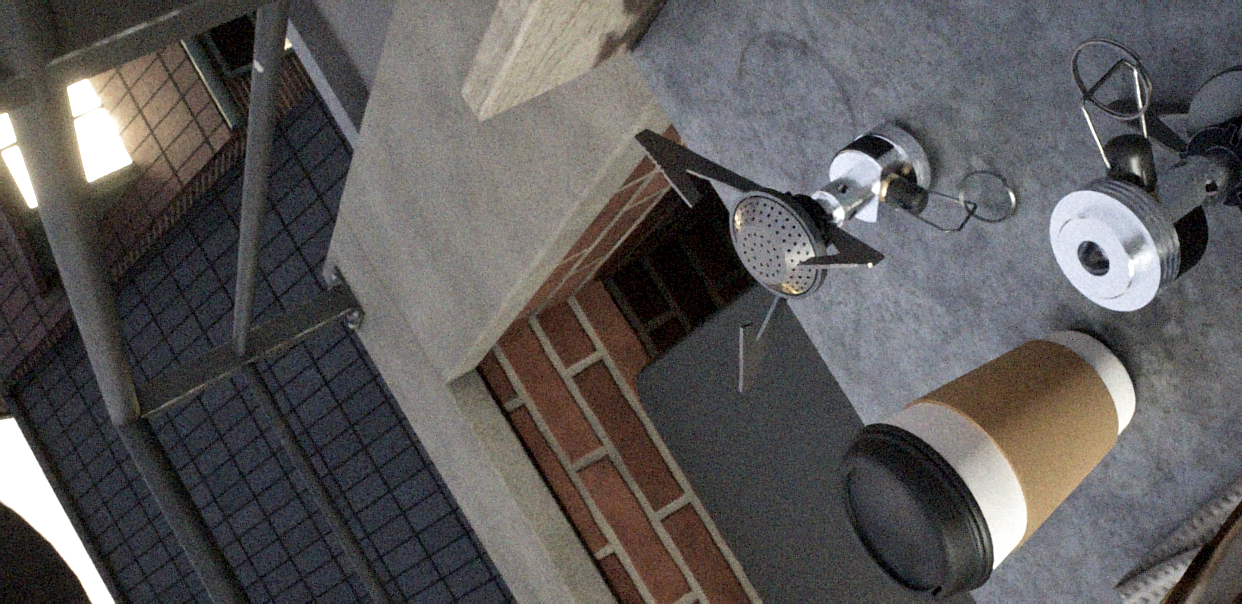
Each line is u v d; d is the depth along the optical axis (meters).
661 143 0.472
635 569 1.636
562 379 1.685
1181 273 0.313
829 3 0.501
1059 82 0.421
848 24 0.497
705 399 1.357
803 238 0.451
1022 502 0.417
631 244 1.590
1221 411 0.426
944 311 0.531
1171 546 0.466
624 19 0.591
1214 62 0.366
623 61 0.862
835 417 1.150
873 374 0.598
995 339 0.511
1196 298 0.414
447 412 1.651
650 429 1.700
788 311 1.133
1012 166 0.458
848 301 0.587
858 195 0.481
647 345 1.735
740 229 0.466
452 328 1.464
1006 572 0.580
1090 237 0.311
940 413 0.428
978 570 0.413
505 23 0.538
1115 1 0.386
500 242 1.210
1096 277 0.316
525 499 1.597
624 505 1.658
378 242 1.553
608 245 1.490
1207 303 0.410
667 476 1.687
